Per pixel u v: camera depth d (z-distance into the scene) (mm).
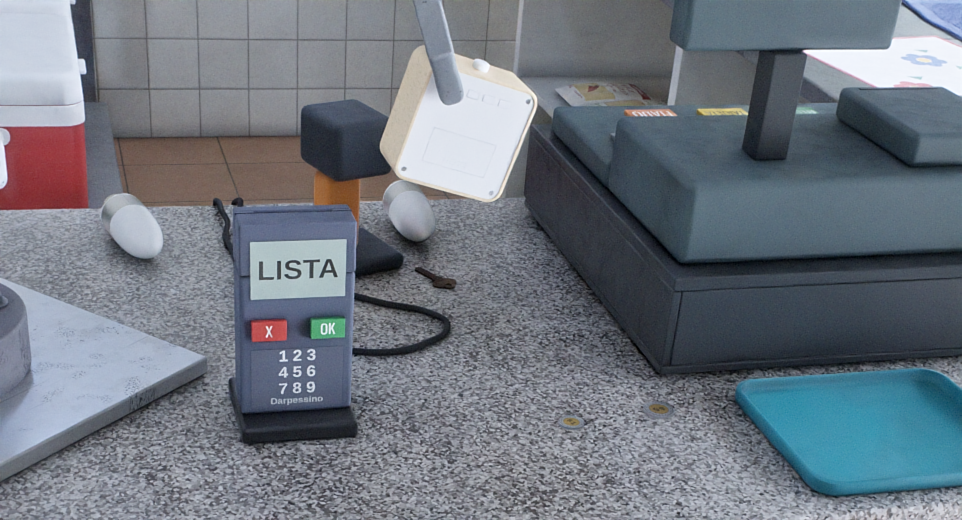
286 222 1020
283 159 4314
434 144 1049
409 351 1233
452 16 4437
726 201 1171
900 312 1253
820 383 1227
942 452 1144
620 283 1291
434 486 1052
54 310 1218
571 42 3468
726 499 1066
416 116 1033
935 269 1238
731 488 1080
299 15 4313
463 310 1317
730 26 1150
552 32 3442
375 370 1202
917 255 1256
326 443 1093
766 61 1183
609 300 1321
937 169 1229
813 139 1277
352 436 1102
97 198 2842
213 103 4385
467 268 1401
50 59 2462
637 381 1221
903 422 1183
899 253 1246
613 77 3534
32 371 1123
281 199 4032
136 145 4320
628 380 1221
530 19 3411
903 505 1078
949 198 1227
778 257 1214
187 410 1121
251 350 1064
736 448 1134
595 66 3517
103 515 988
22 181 2467
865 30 1184
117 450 1062
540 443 1118
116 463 1046
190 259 1370
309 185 4144
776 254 1211
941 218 1236
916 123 1237
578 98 3279
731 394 1213
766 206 1183
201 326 1249
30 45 2523
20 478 1020
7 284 1255
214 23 4261
